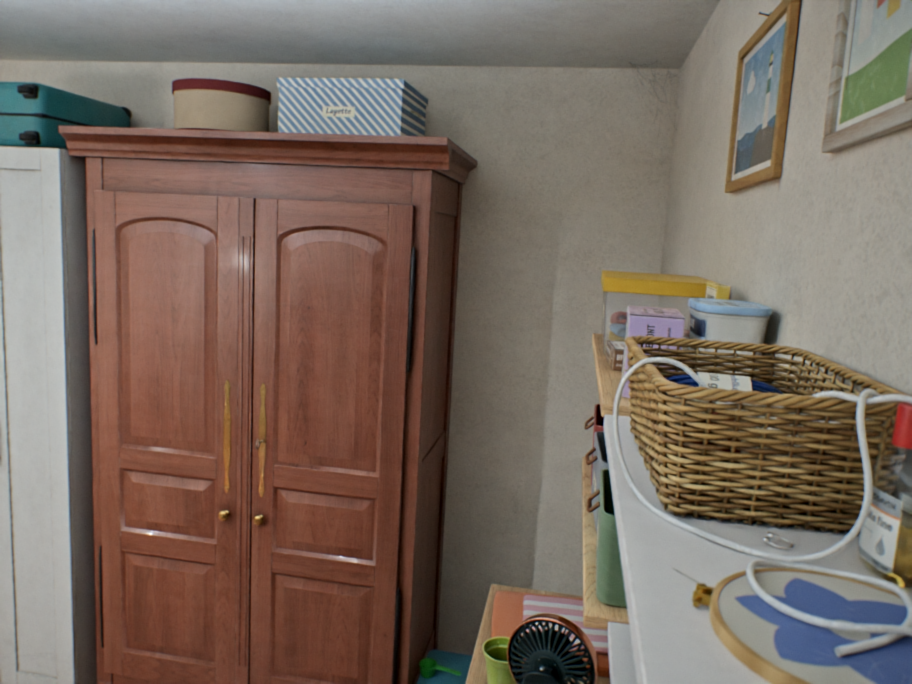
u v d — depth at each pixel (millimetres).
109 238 2258
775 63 1138
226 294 2211
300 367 2202
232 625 2369
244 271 2186
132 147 2208
